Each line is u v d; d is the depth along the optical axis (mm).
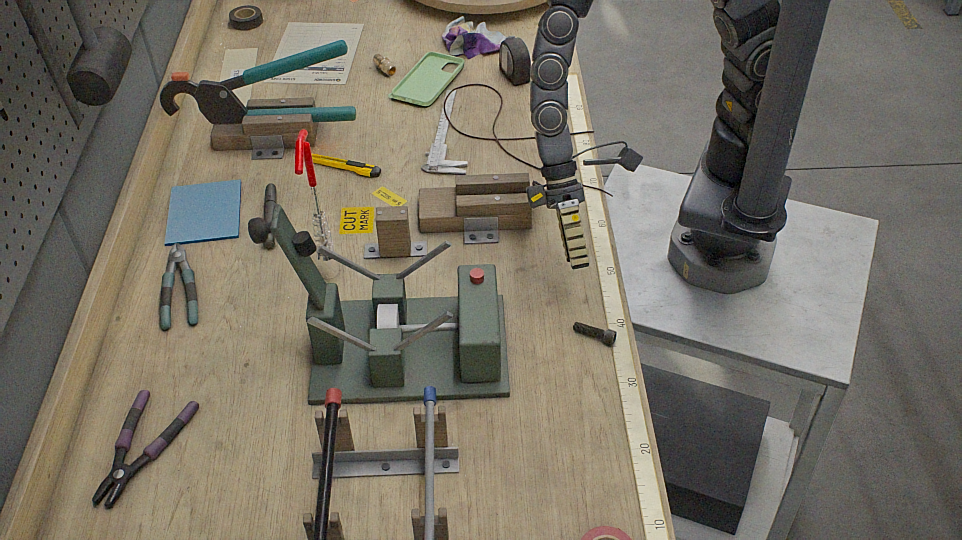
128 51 1174
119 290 1302
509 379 1182
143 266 1341
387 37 1777
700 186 1344
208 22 1816
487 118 1584
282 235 1051
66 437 1116
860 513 2049
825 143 2996
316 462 1093
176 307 1282
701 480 1742
